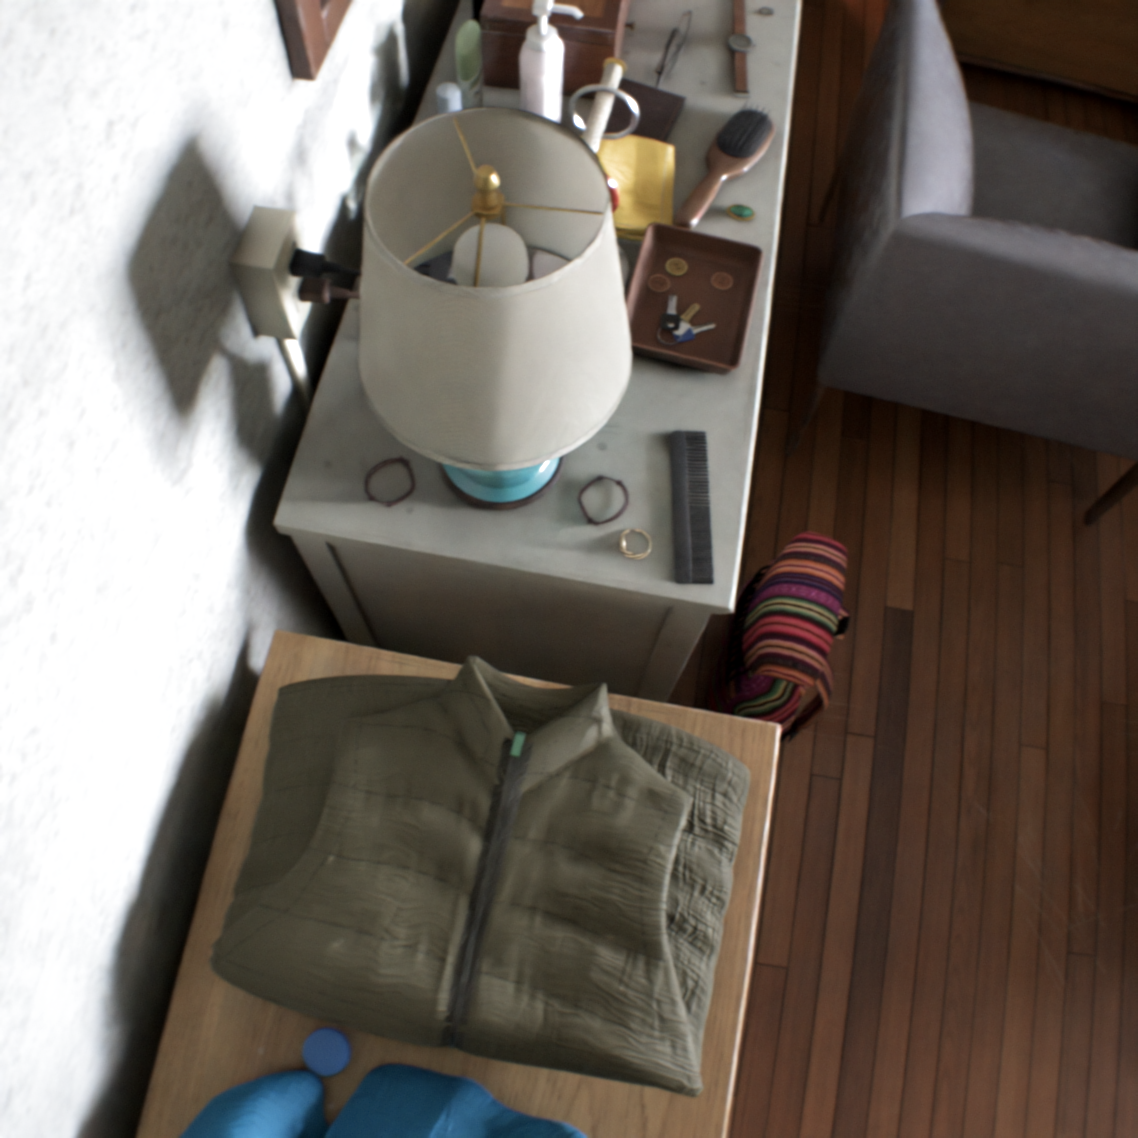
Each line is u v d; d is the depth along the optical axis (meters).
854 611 1.929
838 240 1.795
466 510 1.038
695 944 0.942
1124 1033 1.636
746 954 0.973
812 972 1.672
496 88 1.273
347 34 1.022
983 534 2.002
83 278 0.634
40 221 0.570
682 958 0.929
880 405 2.110
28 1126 0.730
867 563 1.968
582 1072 0.859
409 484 1.047
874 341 1.615
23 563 0.628
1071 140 1.799
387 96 1.213
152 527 0.815
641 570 1.019
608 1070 0.844
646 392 1.099
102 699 0.775
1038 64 2.426
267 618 1.160
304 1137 0.872
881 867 1.744
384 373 0.791
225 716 1.072
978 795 1.798
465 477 1.030
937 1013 1.648
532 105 1.151
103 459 0.711
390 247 0.842
